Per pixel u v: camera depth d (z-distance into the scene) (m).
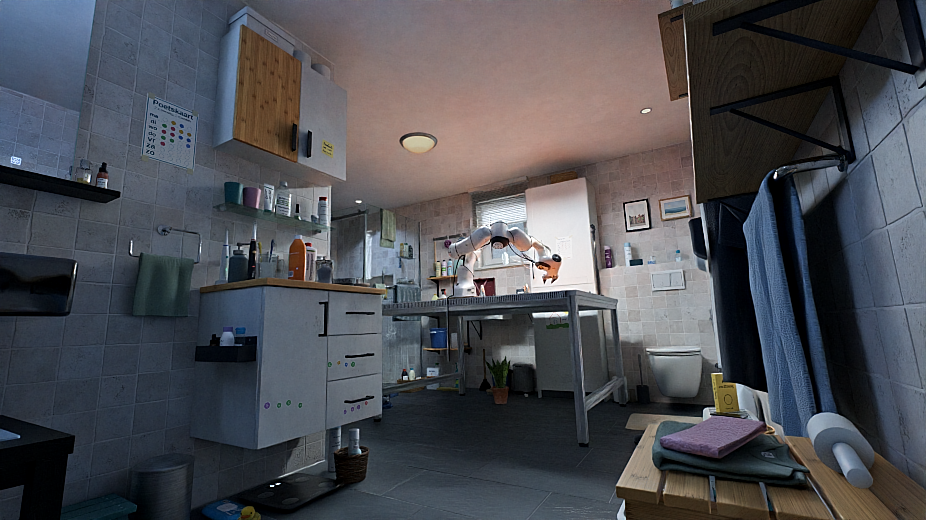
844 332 0.756
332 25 2.159
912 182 0.463
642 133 3.501
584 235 3.681
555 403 3.422
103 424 1.349
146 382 1.466
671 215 3.645
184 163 1.661
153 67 1.605
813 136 0.782
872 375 0.654
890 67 0.425
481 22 2.171
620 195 3.914
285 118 1.914
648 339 3.446
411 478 1.797
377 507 1.512
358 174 4.216
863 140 0.571
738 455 0.536
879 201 0.549
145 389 1.461
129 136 1.509
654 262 3.542
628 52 2.448
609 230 3.924
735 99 0.686
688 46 0.550
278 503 1.519
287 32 2.192
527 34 2.271
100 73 1.453
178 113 1.663
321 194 2.268
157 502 1.268
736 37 0.536
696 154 0.908
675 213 3.630
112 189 1.445
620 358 3.253
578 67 2.576
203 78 1.771
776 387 0.907
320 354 1.613
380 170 4.129
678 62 1.837
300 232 2.117
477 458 2.044
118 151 1.473
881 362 0.611
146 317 1.488
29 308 0.943
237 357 1.358
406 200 5.110
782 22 0.511
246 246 1.854
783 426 0.780
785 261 0.831
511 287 4.378
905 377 0.542
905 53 0.443
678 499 0.447
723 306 1.373
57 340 1.277
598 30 2.257
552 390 3.709
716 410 2.121
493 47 2.368
